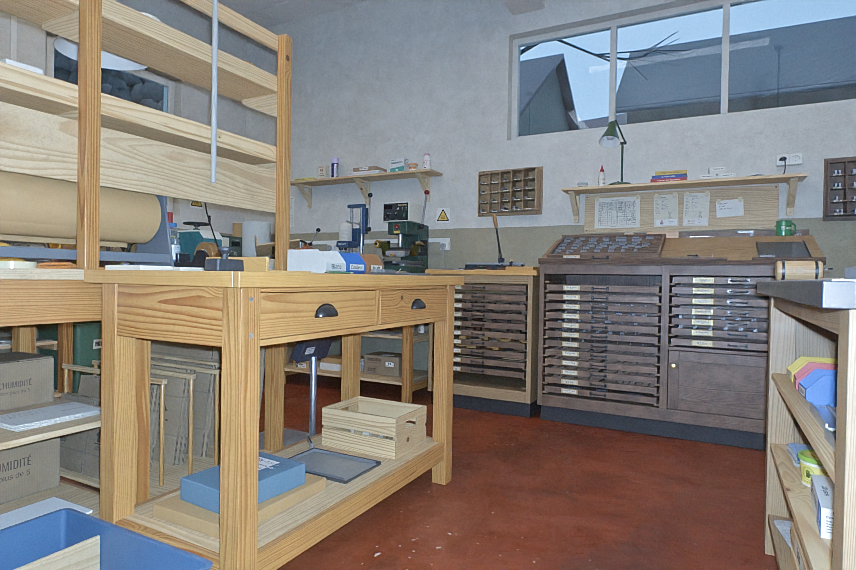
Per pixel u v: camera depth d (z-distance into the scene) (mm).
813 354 1755
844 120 3168
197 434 2247
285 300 1450
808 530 1151
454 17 4349
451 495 2228
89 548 1404
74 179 1604
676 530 1948
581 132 3880
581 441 3004
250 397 1342
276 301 1420
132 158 1761
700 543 1854
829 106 3202
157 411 2076
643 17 3767
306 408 3646
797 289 958
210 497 1542
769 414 1782
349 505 1728
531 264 4056
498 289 3561
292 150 5153
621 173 3674
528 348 3462
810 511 1247
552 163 3979
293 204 5144
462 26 4317
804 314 1157
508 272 3511
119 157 1723
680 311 3050
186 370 2168
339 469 1991
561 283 3823
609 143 3512
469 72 4289
